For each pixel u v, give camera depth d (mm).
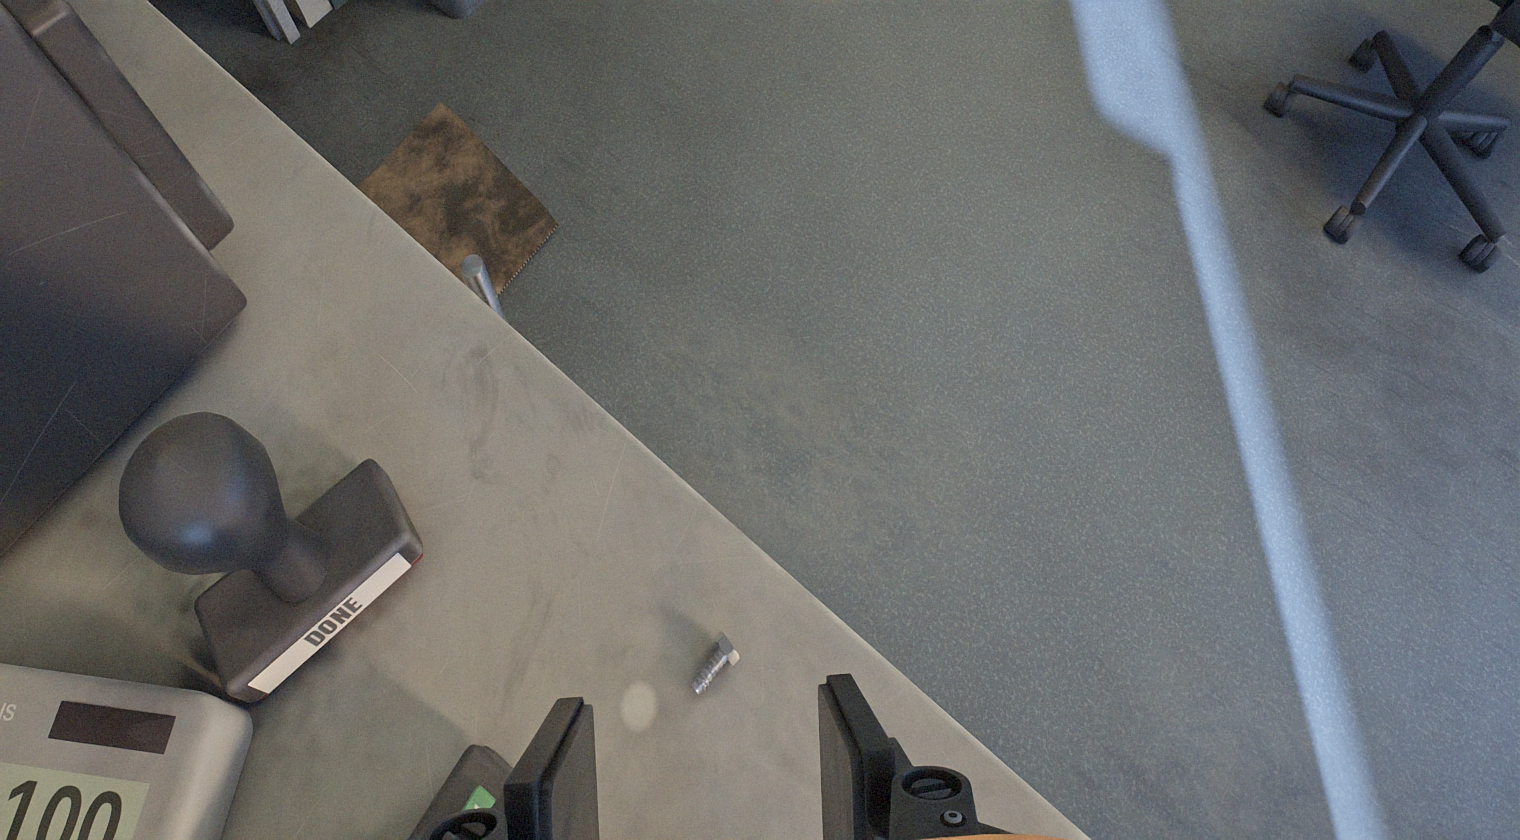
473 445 247
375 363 257
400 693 215
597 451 247
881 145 1595
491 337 263
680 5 1746
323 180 288
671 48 1689
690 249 1472
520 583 229
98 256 209
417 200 1491
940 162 1582
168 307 232
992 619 1206
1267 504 1299
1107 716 1151
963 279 1465
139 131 218
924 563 1239
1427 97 1493
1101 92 1681
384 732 211
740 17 1736
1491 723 1164
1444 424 1372
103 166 201
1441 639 1214
